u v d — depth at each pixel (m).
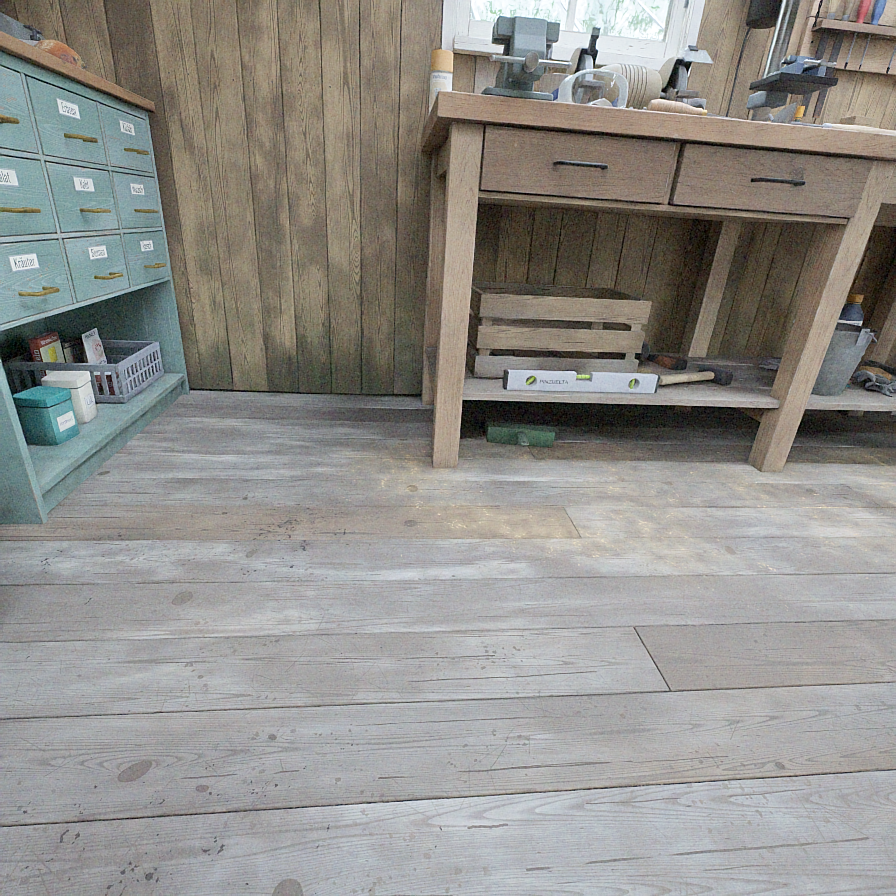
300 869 0.552
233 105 1.564
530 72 1.011
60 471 1.144
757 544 1.194
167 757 0.653
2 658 0.774
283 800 0.615
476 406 1.948
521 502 1.304
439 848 0.579
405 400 1.960
